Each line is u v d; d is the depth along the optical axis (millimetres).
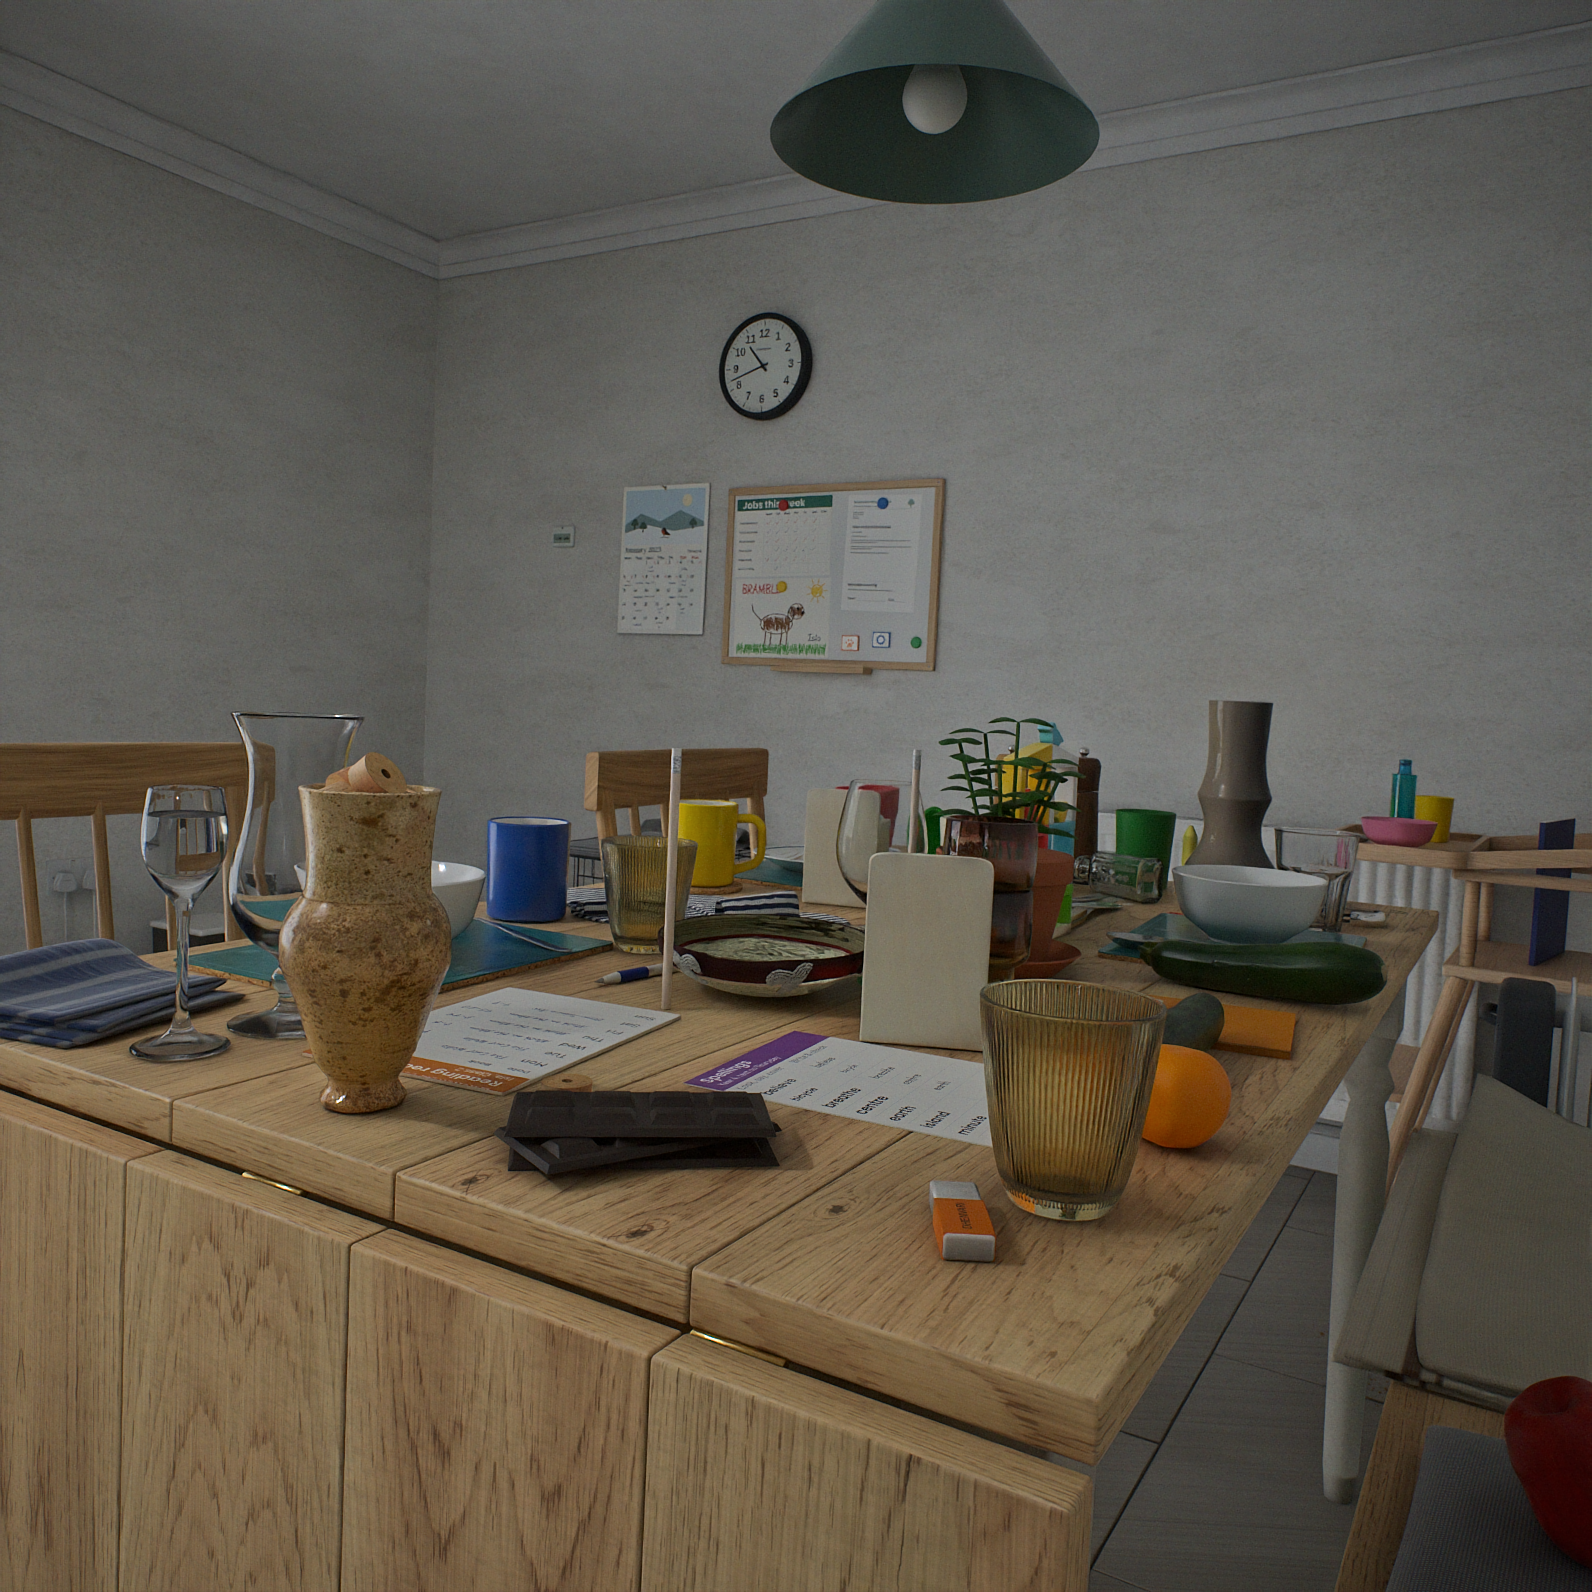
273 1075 751
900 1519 452
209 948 1083
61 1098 754
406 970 675
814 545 3449
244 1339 633
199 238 3422
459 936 1151
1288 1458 1737
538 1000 946
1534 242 2603
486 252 4000
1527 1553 742
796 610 3483
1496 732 2659
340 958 662
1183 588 2973
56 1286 716
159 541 3386
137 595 3344
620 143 3241
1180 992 1090
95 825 1337
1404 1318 1122
